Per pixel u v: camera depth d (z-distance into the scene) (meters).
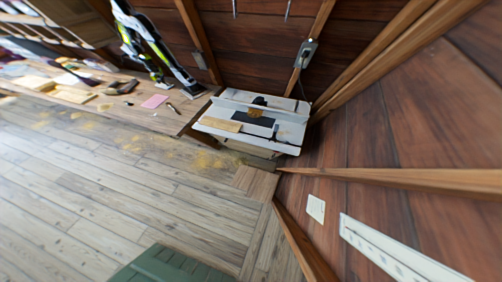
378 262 0.234
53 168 1.379
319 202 0.476
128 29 0.455
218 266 0.922
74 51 1.073
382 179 0.224
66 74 0.953
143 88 0.837
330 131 0.642
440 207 0.192
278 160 1.371
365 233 0.277
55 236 1.038
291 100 0.744
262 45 0.543
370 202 0.297
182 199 1.181
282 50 0.539
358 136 0.432
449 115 0.227
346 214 0.348
